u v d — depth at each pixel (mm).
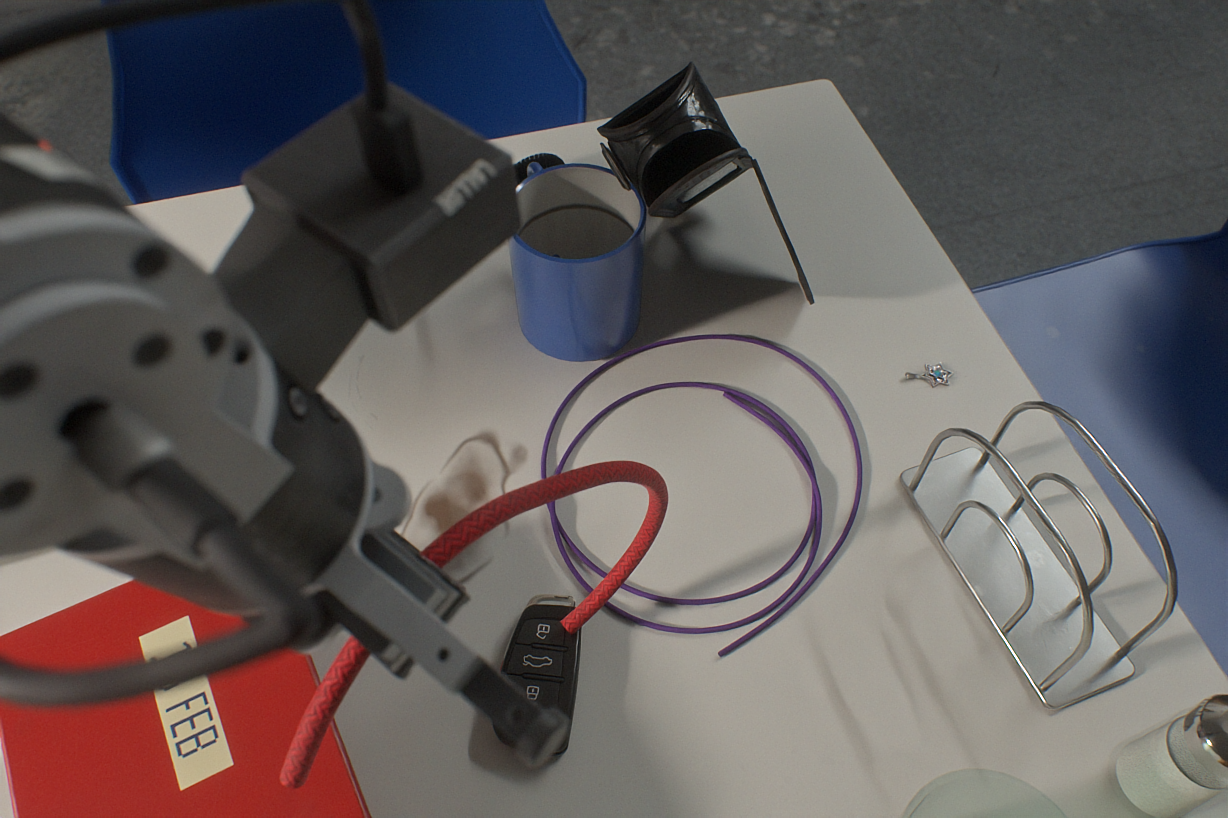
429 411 592
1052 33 2062
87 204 134
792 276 658
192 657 125
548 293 561
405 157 192
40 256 125
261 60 835
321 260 194
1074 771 473
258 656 125
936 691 495
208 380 153
